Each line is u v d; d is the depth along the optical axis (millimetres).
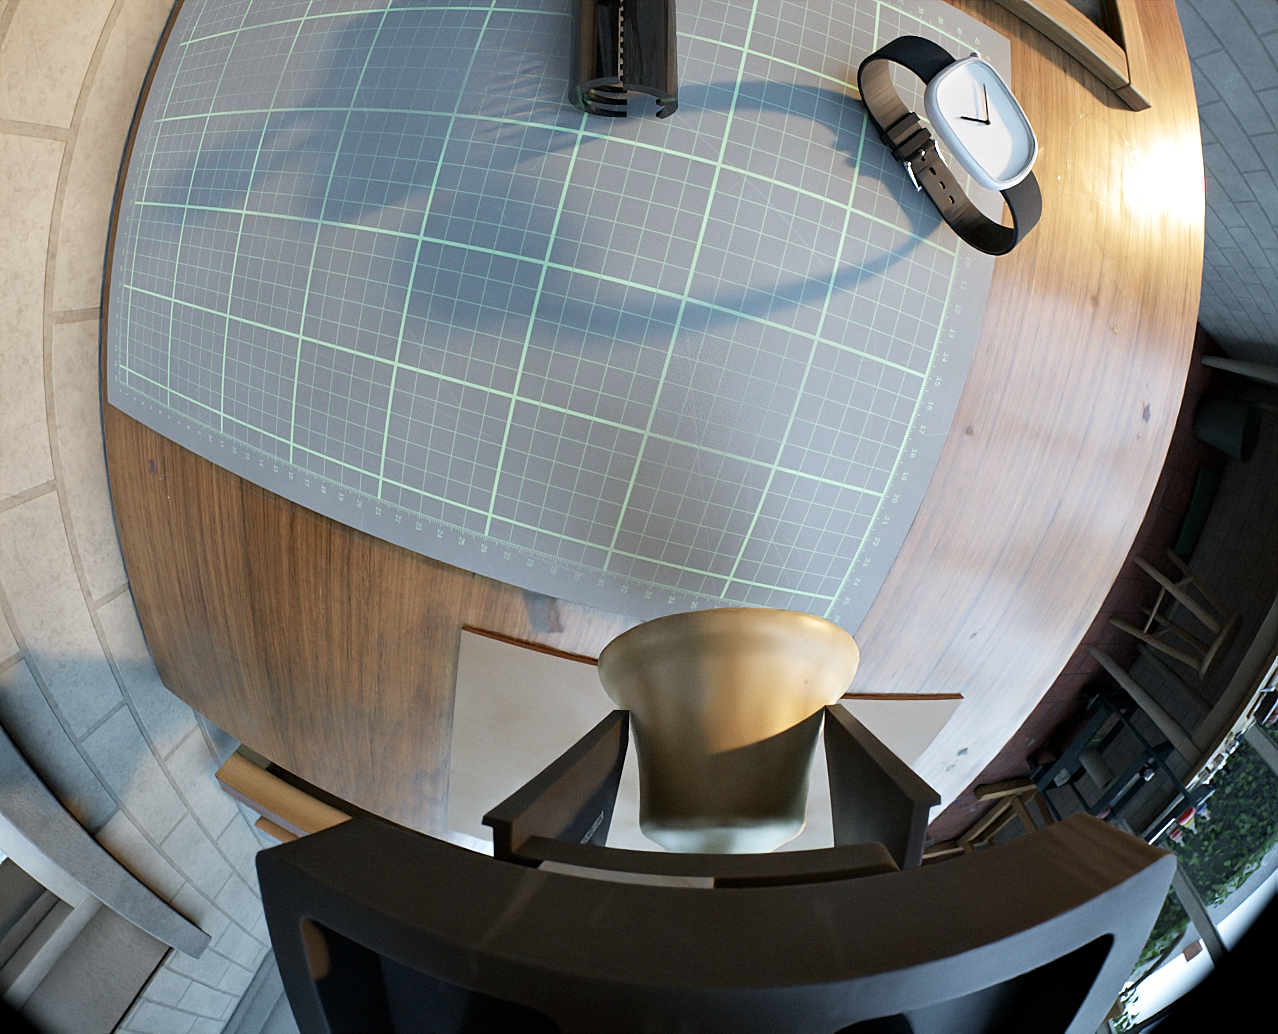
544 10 144
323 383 184
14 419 145
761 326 160
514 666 202
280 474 196
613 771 97
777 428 167
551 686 202
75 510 201
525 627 200
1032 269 143
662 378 168
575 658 199
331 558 206
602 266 162
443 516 189
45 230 142
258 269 177
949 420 158
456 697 212
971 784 1216
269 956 583
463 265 167
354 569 205
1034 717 1118
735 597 182
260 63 157
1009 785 1159
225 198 172
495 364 174
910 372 157
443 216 164
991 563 170
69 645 182
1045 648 175
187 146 169
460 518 188
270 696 242
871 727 192
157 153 171
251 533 211
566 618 196
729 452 171
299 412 188
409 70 153
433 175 162
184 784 286
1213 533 795
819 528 173
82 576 204
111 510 236
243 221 173
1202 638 676
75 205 159
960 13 120
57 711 153
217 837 318
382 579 204
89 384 206
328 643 220
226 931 260
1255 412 540
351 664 221
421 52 151
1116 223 128
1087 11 101
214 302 183
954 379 155
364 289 173
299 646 224
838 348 158
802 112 142
